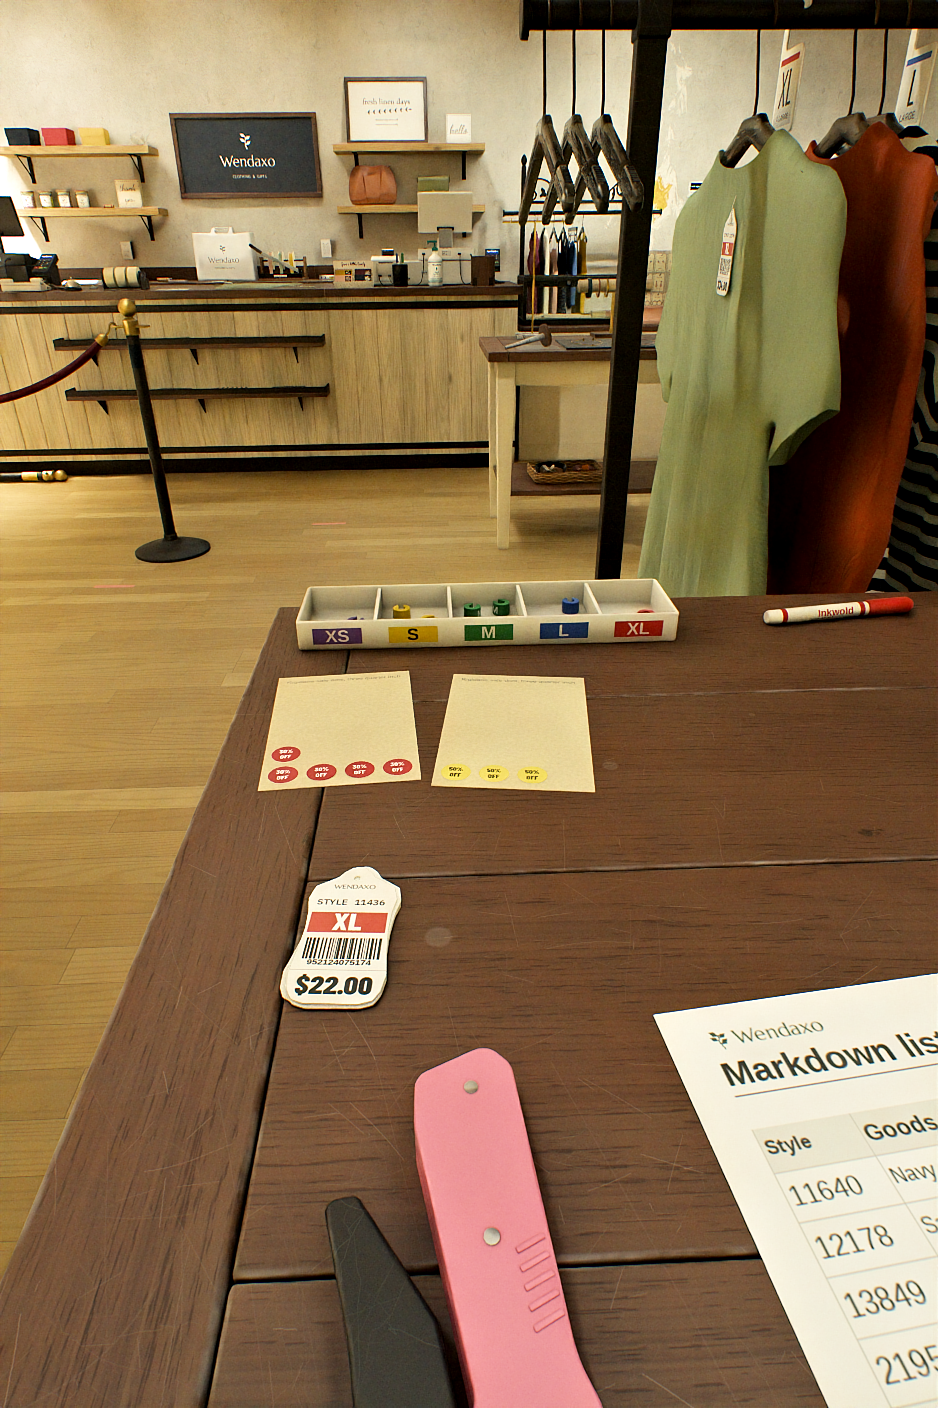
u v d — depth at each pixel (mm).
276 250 6019
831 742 540
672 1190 285
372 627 662
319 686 615
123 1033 344
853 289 884
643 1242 270
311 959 375
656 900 411
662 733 552
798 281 783
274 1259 267
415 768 517
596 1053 333
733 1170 290
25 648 2567
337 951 379
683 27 851
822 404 740
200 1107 314
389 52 5483
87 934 1487
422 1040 340
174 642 2595
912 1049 333
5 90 5500
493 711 579
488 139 5740
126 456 4471
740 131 920
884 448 831
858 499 876
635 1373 239
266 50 5452
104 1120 310
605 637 675
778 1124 305
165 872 1634
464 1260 244
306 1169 293
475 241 6042
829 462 951
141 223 5903
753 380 919
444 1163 270
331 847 450
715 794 490
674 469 1240
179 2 5314
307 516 3809
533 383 3058
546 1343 225
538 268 5684
